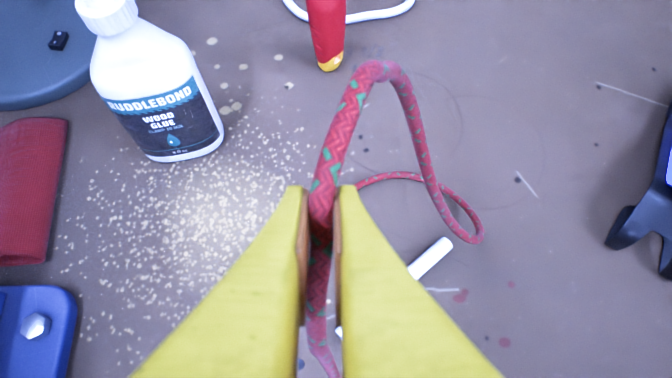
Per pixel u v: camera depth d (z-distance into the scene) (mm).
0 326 316
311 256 107
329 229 103
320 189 99
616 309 318
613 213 349
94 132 401
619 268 331
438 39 431
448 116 393
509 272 333
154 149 361
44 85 405
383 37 434
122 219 363
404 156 378
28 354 307
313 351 132
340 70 419
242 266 75
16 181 357
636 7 439
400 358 56
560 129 383
